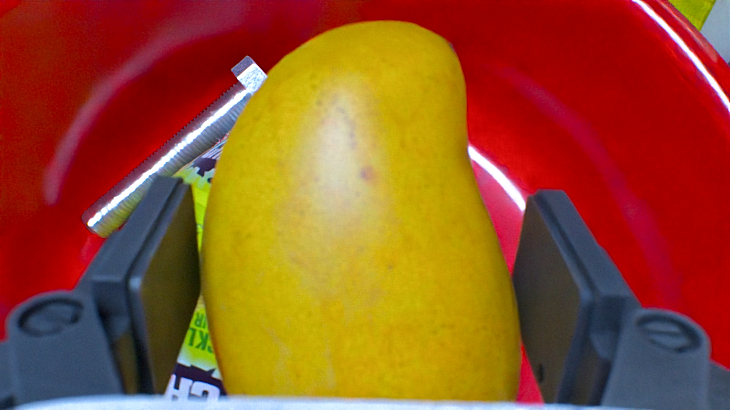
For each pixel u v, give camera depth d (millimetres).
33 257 343
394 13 341
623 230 318
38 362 85
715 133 243
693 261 268
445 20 332
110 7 305
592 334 104
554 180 361
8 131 305
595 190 332
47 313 96
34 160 325
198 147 354
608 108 295
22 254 335
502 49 326
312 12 348
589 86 298
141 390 110
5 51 284
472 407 73
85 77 324
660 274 292
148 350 107
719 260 252
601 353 100
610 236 331
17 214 326
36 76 303
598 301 101
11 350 87
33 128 317
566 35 290
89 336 90
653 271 298
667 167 274
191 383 263
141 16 319
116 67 333
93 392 81
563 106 322
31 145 320
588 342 105
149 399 72
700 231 262
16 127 308
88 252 372
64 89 319
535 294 128
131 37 325
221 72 377
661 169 278
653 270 298
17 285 333
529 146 366
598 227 340
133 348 105
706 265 260
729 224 245
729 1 804
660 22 250
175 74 361
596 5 266
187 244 131
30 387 81
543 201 131
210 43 354
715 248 254
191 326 250
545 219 124
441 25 336
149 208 118
